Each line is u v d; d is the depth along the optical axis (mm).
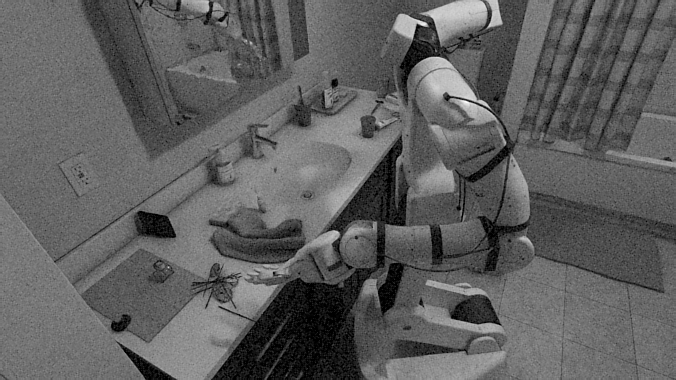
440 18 949
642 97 2026
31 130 893
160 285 1049
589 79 2055
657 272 2071
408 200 939
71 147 984
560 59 2019
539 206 2551
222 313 973
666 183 2183
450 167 633
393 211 2061
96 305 1001
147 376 995
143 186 1211
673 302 1931
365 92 2119
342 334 1839
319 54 1972
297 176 1692
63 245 1030
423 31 766
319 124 1818
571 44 1978
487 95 3117
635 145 2726
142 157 1181
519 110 2296
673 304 1921
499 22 1053
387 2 2598
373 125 1654
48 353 505
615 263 2139
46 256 472
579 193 2460
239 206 1296
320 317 1451
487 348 1340
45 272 476
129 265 1112
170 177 1300
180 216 1292
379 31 2602
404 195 1091
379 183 1698
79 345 544
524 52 2104
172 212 1311
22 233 441
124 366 630
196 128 1348
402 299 1208
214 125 1424
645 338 1777
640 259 2157
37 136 907
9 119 849
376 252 728
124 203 1165
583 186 2421
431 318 1263
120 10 926
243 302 999
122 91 1068
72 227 1040
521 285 2044
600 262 2148
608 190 2361
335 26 2046
